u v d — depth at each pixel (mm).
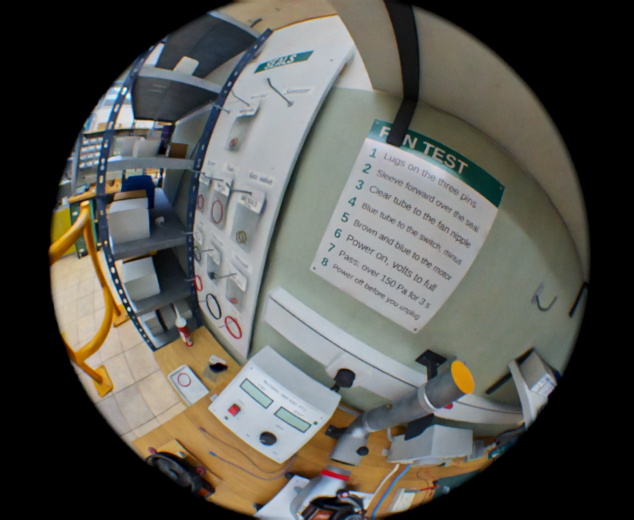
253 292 359
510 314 136
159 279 524
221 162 322
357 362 252
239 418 200
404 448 172
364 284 259
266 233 295
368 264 248
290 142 227
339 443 182
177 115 448
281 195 264
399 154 185
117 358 318
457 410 166
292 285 337
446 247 186
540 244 86
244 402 227
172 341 548
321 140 234
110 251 190
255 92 228
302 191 275
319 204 267
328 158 238
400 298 235
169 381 347
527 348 96
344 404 363
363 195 226
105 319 295
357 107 189
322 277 293
